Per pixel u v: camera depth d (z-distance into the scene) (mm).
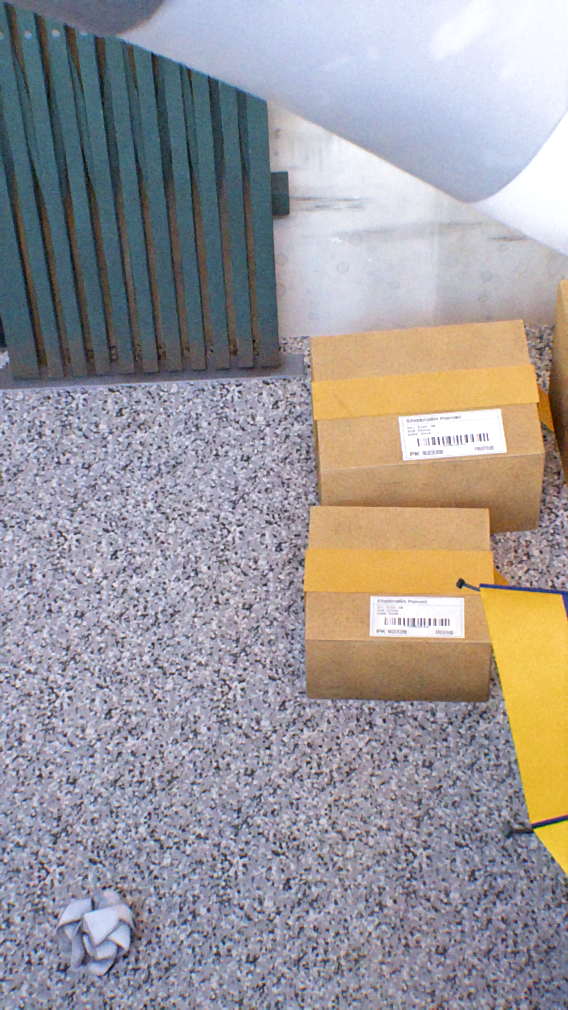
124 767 1949
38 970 1827
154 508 2136
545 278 2217
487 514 1993
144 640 2036
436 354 2093
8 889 1876
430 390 2062
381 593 1941
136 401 2226
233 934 1840
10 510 2142
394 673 1947
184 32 396
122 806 1924
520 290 2230
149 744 1963
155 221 2069
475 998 1794
